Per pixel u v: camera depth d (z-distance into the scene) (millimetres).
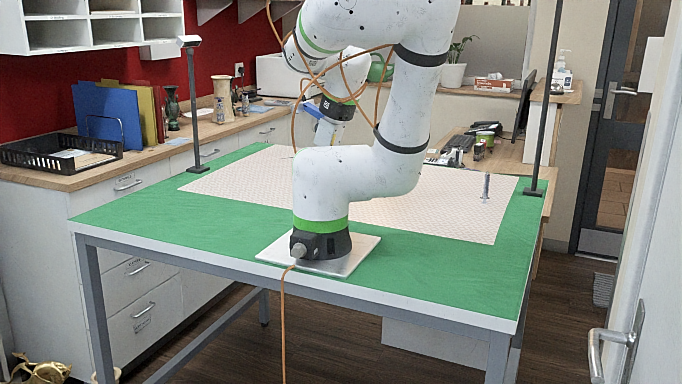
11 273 2043
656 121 899
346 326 2624
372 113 3682
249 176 1901
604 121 3147
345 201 1274
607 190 4639
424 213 1599
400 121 1179
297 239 1240
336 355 2408
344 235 1303
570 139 3235
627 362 806
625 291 865
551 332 2608
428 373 2303
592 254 3395
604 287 3023
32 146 2077
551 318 2725
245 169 1978
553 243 3455
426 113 1177
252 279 1314
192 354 2073
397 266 1277
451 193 1771
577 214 3348
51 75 2163
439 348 2382
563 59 3123
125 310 2110
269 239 1407
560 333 2602
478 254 1346
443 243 1404
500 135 3251
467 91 3372
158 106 2208
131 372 2273
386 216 1571
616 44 3009
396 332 2447
